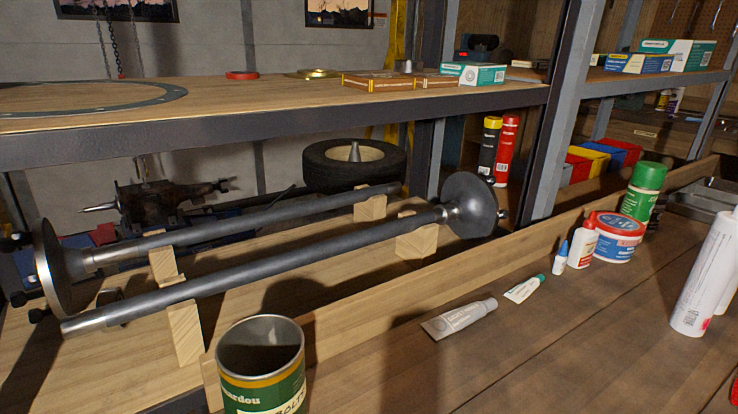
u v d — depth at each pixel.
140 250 0.690
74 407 0.517
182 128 0.414
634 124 2.517
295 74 0.774
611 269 0.861
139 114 0.421
